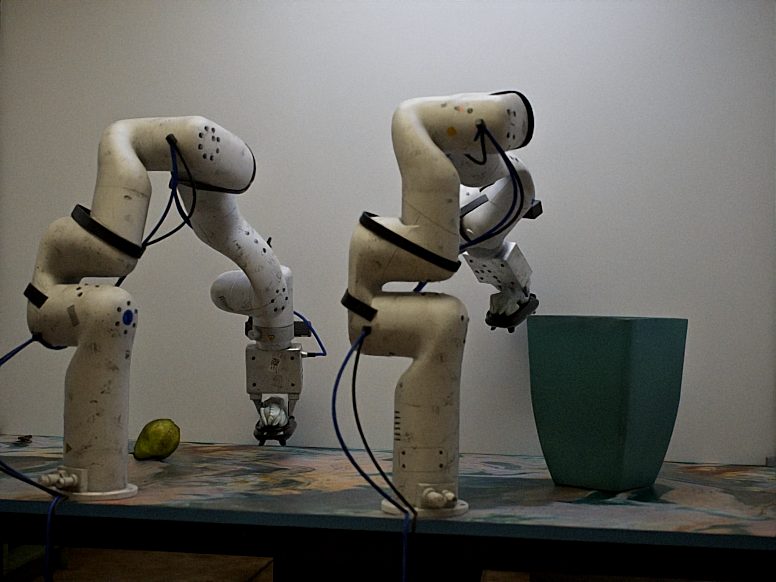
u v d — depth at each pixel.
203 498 1.915
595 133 2.479
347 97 2.547
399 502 1.830
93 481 1.883
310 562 2.653
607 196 2.475
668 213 2.459
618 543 1.756
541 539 1.771
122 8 2.613
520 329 2.498
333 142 2.551
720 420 2.444
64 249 1.937
